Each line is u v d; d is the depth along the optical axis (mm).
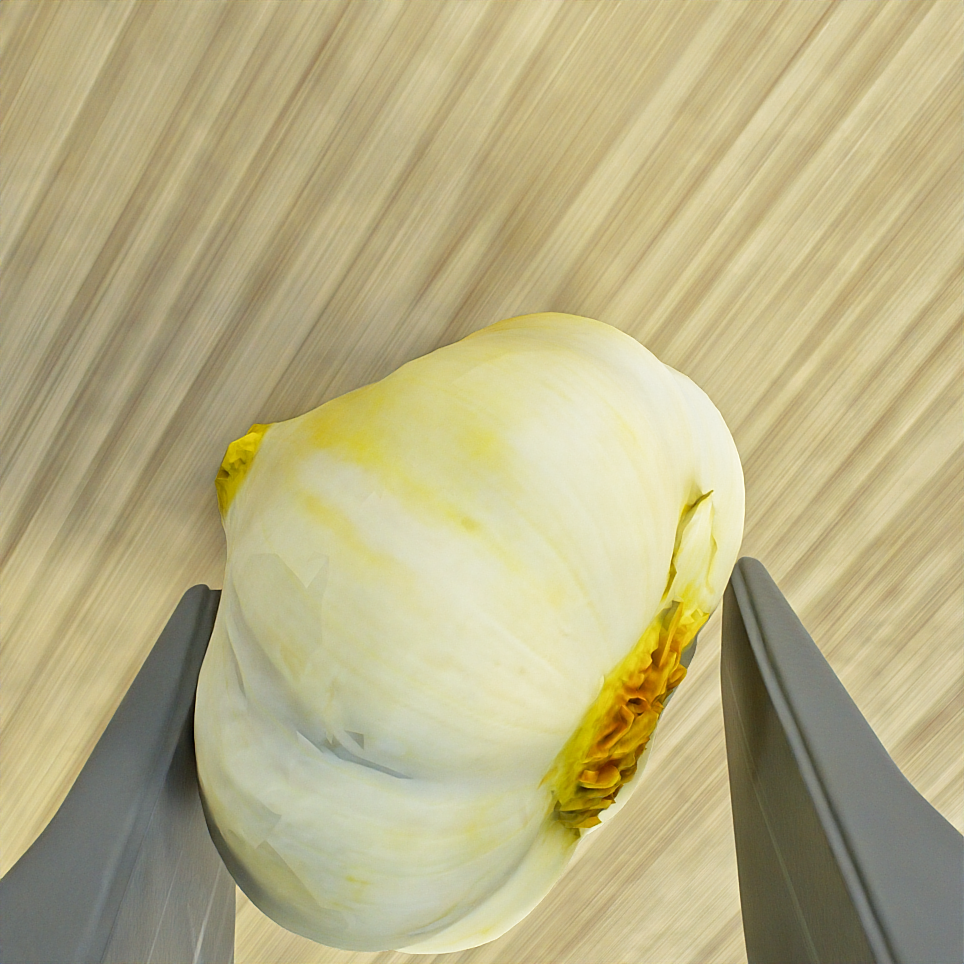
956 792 176
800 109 114
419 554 86
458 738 87
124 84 100
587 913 171
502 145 110
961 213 124
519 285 117
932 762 171
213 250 109
